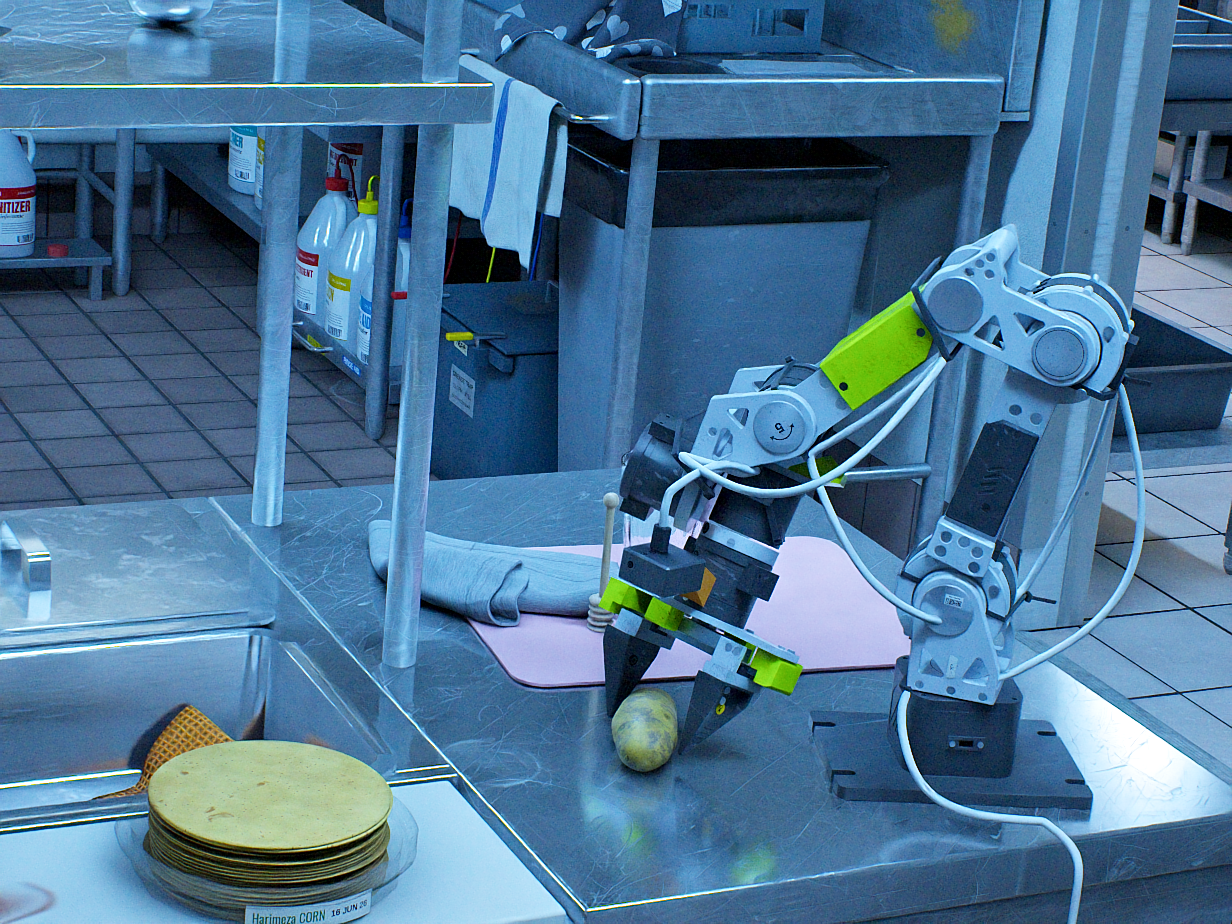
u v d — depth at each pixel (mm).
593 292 4463
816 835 1839
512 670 2047
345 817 1683
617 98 4184
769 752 1958
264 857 1648
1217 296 7000
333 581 2192
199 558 2184
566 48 4353
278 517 2297
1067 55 4427
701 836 1822
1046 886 1873
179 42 1934
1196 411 4967
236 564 2208
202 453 5180
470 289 5157
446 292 5095
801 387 1885
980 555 1875
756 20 4877
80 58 1851
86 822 1768
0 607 2055
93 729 2028
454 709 1979
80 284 6174
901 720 1902
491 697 2005
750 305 4513
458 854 1768
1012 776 1933
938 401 4654
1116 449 4840
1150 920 1943
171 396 5487
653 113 4199
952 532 1875
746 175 4398
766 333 4547
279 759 1752
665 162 4627
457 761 1898
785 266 4513
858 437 5080
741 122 4271
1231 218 7869
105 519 2247
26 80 1769
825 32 4967
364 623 2116
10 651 1997
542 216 5460
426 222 1934
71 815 1766
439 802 1837
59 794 2008
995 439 1854
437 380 5129
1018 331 1821
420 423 1982
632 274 4307
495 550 2265
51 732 2014
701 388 4534
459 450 5055
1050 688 2115
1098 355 1817
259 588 2164
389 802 1708
